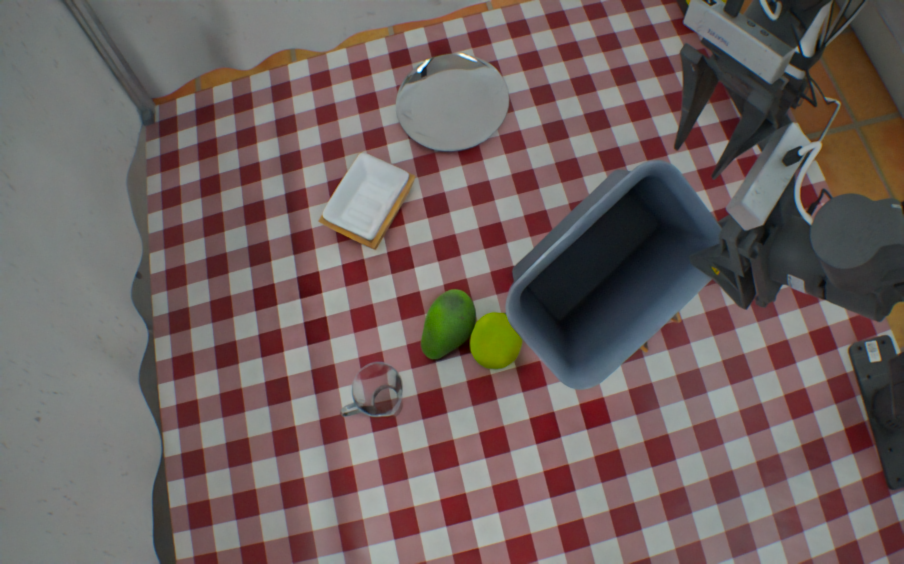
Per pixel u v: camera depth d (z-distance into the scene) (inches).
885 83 75.72
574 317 32.34
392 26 84.47
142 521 35.88
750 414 36.54
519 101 45.23
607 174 42.71
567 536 35.13
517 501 36.03
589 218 26.89
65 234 35.25
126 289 41.93
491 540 35.39
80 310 34.10
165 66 46.22
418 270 41.39
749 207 21.02
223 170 45.24
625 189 26.90
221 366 40.18
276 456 37.95
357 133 45.36
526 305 29.64
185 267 42.81
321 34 46.84
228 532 36.54
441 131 44.73
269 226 43.36
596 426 37.13
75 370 32.68
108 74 42.67
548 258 27.15
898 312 65.66
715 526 34.55
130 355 39.37
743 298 25.30
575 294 32.98
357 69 47.34
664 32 46.49
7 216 29.54
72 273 34.20
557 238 30.20
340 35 47.89
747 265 24.13
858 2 76.60
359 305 40.88
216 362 40.29
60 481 28.62
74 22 38.67
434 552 35.39
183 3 42.73
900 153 72.36
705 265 27.17
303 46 48.25
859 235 19.10
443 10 48.13
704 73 25.19
